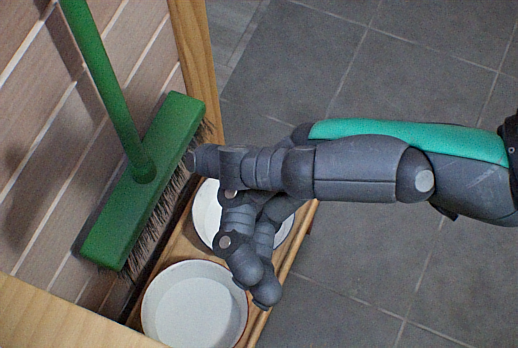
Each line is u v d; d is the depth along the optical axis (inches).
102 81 30.46
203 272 51.20
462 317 57.14
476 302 57.58
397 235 59.86
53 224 36.26
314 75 65.93
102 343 22.26
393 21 68.03
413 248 59.40
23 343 22.30
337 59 66.54
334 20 68.20
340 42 67.25
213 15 68.69
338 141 16.16
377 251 59.36
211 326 50.47
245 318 48.56
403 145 15.76
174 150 40.44
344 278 58.54
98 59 29.08
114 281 48.70
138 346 22.20
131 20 35.75
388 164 15.54
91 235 38.60
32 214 33.74
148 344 22.22
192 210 51.46
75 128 34.51
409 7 68.61
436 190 15.76
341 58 66.57
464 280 58.29
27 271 35.53
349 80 65.66
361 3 68.89
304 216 53.25
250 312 50.99
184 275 51.30
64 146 34.15
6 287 23.00
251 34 67.78
